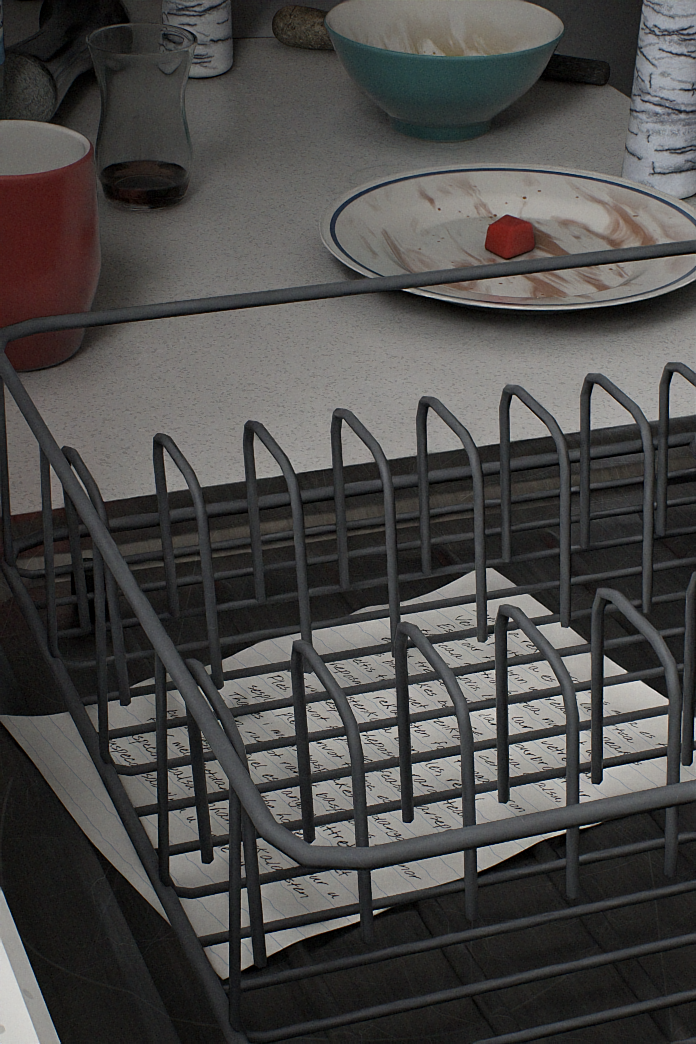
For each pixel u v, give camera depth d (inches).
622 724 30.30
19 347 39.08
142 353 40.45
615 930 26.47
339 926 26.36
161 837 25.30
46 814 27.88
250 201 47.49
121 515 34.76
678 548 34.69
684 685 27.65
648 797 21.66
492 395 39.26
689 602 27.03
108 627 31.01
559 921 26.67
